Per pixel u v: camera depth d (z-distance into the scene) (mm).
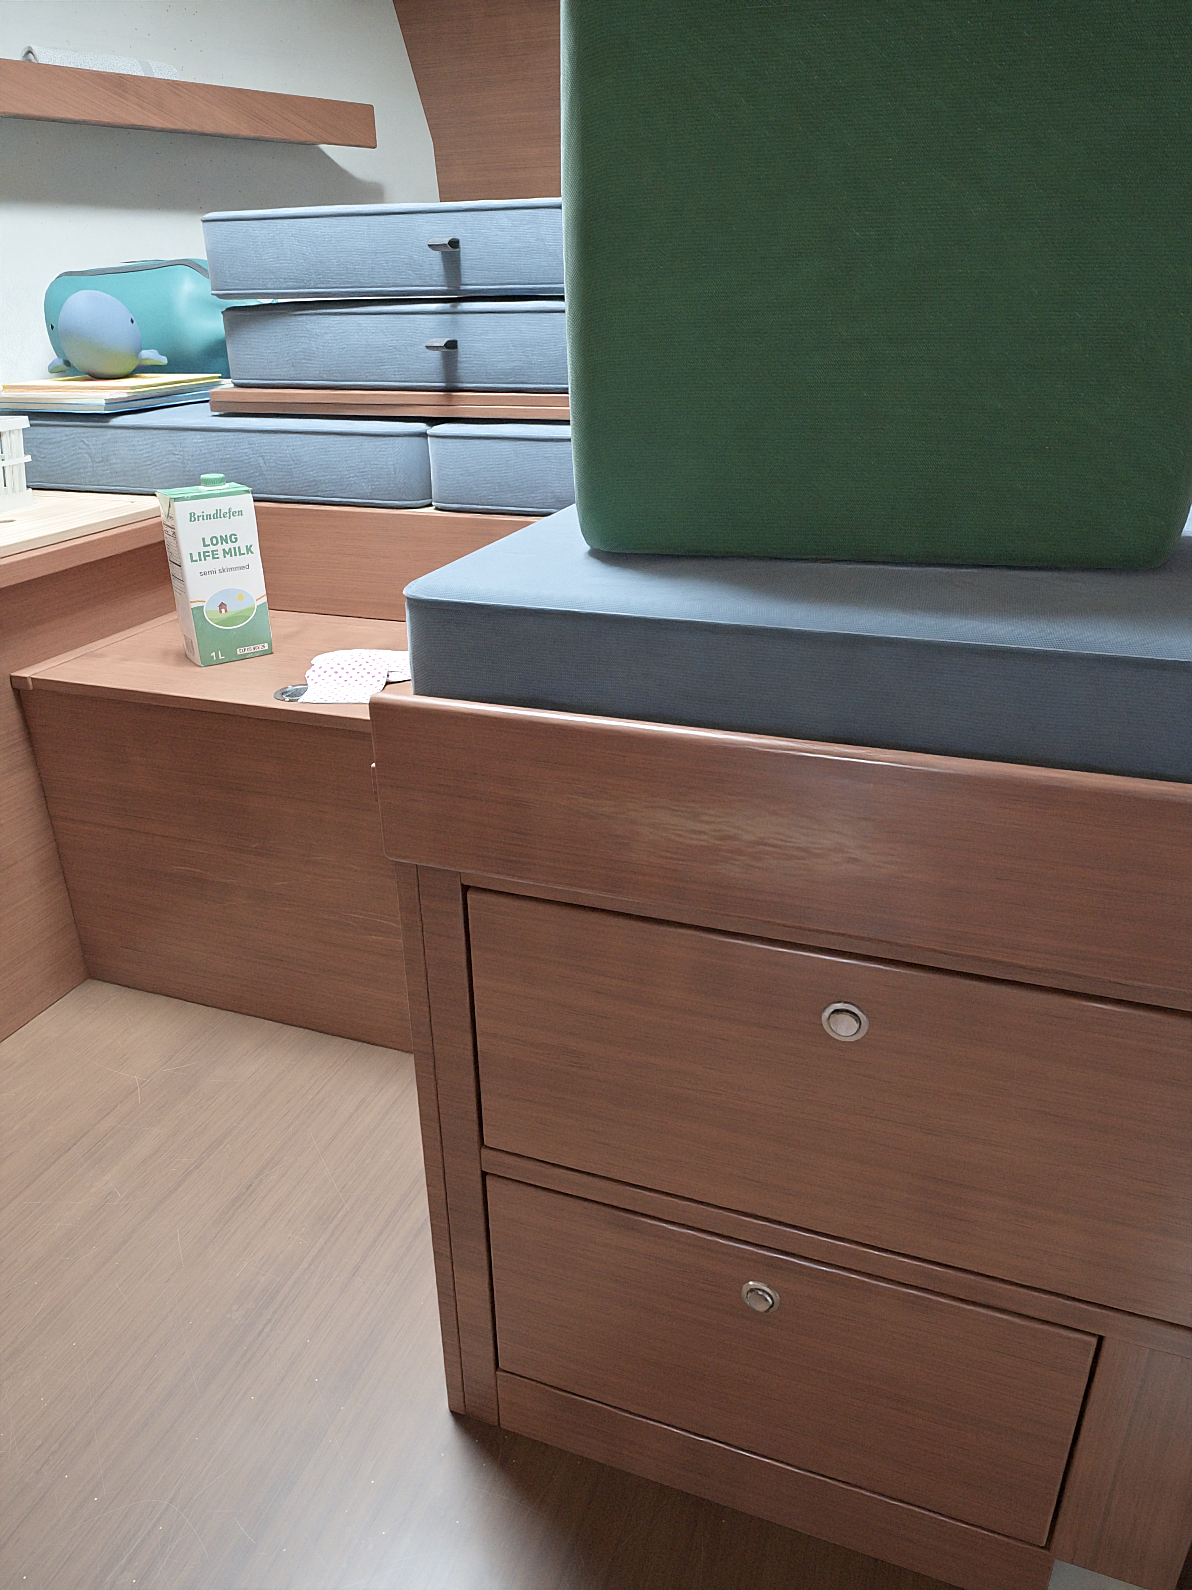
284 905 1257
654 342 577
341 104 2086
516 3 2251
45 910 1349
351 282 1344
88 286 1762
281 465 1414
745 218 544
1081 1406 662
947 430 564
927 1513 729
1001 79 499
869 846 537
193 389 1623
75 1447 847
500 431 1300
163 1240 1032
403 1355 916
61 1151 1143
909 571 597
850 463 581
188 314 1731
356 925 1230
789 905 566
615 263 566
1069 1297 623
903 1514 736
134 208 1996
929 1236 636
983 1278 636
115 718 1232
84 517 1367
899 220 530
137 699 1199
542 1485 815
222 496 1210
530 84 2302
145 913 1345
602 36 526
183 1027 1334
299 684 1197
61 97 1744
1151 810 483
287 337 1408
